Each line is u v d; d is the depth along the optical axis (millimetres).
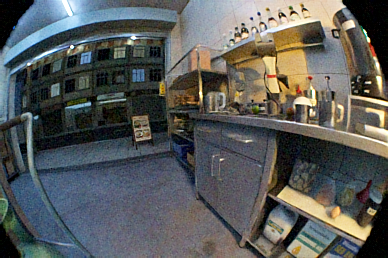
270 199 539
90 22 1028
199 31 1489
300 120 308
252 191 520
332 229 135
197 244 663
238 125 573
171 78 2166
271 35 330
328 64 316
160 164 2077
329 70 326
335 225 135
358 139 93
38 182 149
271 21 448
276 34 468
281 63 647
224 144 694
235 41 802
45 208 610
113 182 1466
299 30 329
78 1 606
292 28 344
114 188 1331
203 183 996
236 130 591
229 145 655
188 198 1207
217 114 681
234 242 635
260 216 542
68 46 1139
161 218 930
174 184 1479
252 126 495
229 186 686
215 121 743
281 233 402
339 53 205
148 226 827
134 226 808
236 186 628
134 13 1320
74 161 2086
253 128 491
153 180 1573
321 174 457
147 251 587
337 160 366
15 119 109
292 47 486
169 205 1105
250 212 527
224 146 696
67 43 1104
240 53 883
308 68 466
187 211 1019
